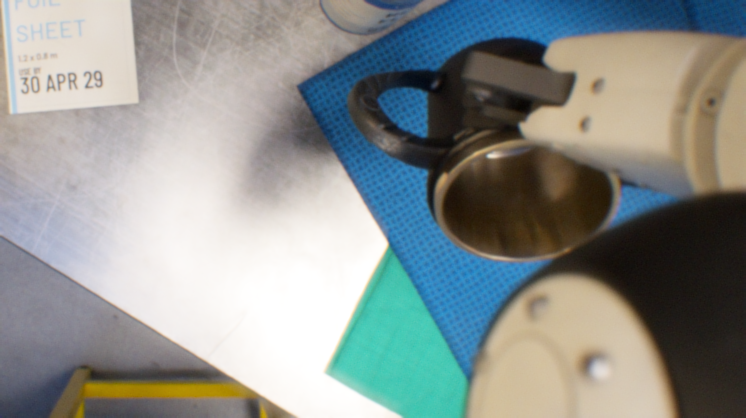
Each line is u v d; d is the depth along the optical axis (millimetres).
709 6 692
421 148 418
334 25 699
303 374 688
